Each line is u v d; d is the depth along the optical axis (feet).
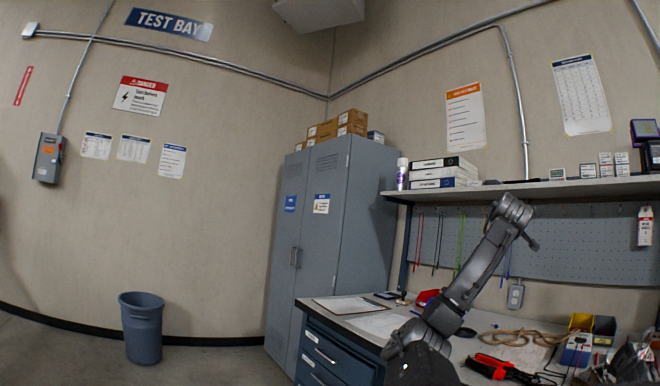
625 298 1.513
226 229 7.427
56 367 2.997
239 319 7.433
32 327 3.706
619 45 1.596
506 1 3.556
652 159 1.113
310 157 6.465
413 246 5.110
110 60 5.629
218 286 7.197
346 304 3.947
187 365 5.475
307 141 7.122
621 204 1.782
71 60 4.924
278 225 7.427
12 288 3.726
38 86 4.376
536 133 3.283
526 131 3.455
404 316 3.473
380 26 7.268
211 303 7.047
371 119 7.168
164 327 6.256
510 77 3.711
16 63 3.739
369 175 5.472
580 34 2.268
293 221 6.696
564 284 2.522
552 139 3.015
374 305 3.974
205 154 7.192
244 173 7.767
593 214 2.192
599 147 2.246
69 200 5.107
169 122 6.662
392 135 6.390
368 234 5.403
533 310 2.870
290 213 6.906
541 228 2.937
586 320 1.885
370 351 2.531
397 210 5.869
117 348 5.025
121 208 5.925
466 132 4.572
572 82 2.600
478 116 4.345
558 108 2.893
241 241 7.634
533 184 2.548
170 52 6.484
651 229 1.204
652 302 1.038
